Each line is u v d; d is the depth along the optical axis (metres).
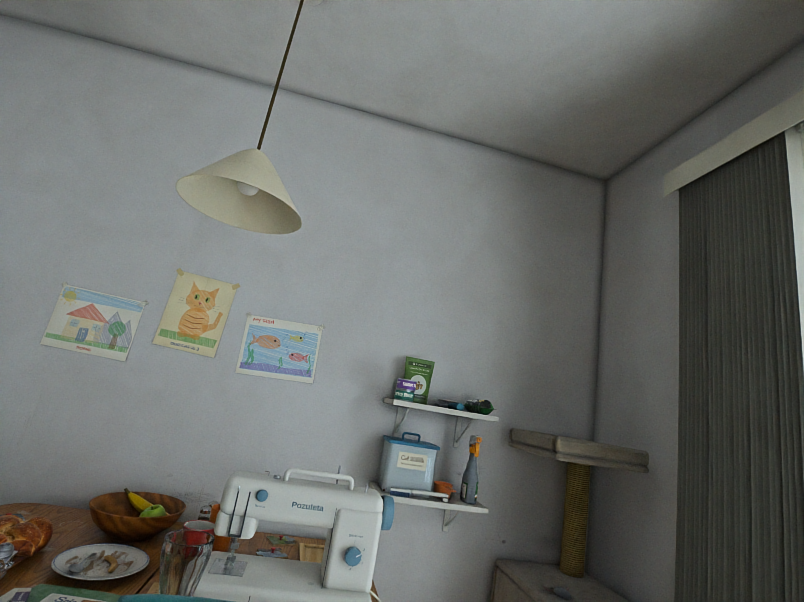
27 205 1.439
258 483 0.879
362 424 1.520
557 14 1.214
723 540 0.997
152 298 1.462
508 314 1.729
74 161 1.502
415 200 1.749
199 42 1.549
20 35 1.554
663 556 1.261
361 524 0.893
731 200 1.172
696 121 1.493
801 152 1.029
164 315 1.457
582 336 1.778
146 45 1.605
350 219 1.673
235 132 1.650
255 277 1.550
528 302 1.759
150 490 1.341
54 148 1.497
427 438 1.557
